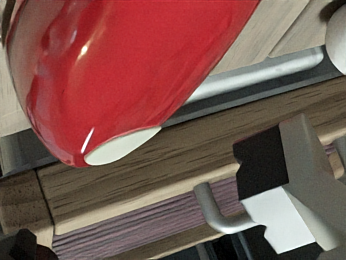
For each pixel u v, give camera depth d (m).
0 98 0.285
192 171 0.433
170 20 0.175
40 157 0.423
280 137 0.122
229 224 0.441
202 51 0.198
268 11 0.314
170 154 0.432
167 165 0.429
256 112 0.457
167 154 0.431
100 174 0.415
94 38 0.178
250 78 0.456
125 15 0.170
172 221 0.740
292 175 0.115
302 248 1.239
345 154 0.480
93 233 0.589
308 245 1.212
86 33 0.178
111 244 0.716
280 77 0.480
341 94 0.480
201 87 0.442
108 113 0.212
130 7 0.168
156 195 0.425
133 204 0.422
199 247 0.889
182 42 0.188
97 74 0.190
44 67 0.197
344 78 0.485
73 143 0.228
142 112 0.222
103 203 0.411
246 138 0.126
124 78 0.194
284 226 0.123
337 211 0.105
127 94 0.204
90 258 0.767
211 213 0.440
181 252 1.181
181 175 0.430
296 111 0.466
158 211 0.612
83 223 0.417
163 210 0.642
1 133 0.327
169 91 0.215
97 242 0.653
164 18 0.173
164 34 0.180
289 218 0.121
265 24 0.329
